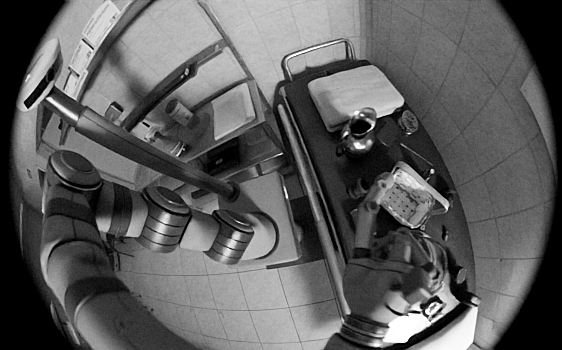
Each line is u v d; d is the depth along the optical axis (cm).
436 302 31.7
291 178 155.9
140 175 101.4
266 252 48.9
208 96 95.9
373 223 17.5
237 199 62.1
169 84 54.2
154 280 164.7
